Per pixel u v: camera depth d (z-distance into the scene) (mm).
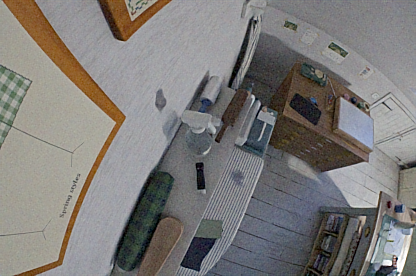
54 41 77
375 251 851
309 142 1484
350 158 1354
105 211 285
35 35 59
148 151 392
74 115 130
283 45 1601
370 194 1917
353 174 1990
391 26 521
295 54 1631
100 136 182
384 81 1222
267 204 1827
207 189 506
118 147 261
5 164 67
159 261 399
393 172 2048
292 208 1826
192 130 358
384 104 1435
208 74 602
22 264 79
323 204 1853
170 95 377
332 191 1906
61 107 112
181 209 484
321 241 1599
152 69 257
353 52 1211
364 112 1281
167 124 440
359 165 2035
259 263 1629
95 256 285
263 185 1886
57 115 110
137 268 420
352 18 752
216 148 543
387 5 402
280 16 1301
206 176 517
